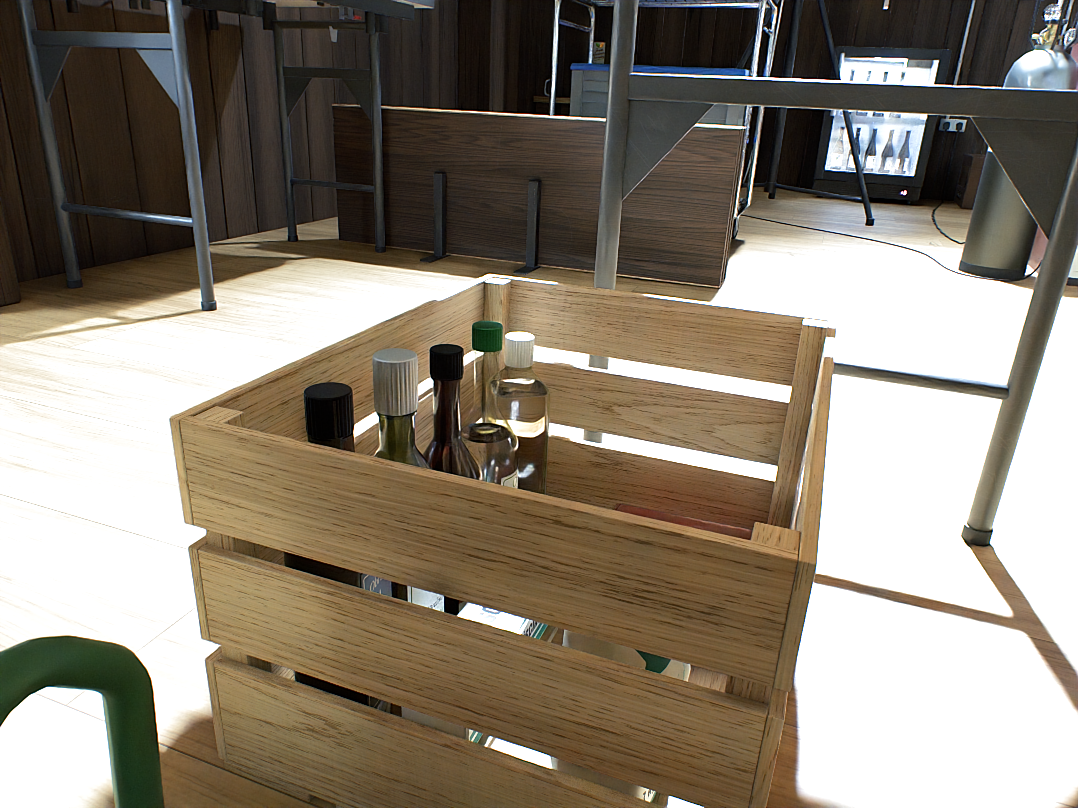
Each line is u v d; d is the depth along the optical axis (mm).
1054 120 809
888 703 707
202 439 492
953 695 721
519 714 474
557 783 482
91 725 641
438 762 515
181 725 646
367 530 468
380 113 2383
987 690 729
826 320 803
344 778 556
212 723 649
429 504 444
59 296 1866
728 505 913
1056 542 991
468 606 705
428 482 439
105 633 748
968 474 1167
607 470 955
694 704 424
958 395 1495
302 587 505
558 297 902
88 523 929
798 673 739
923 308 2151
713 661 410
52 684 321
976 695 722
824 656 764
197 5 2212
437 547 452
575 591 427
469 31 3838
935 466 1188
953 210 4411
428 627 476
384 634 492
